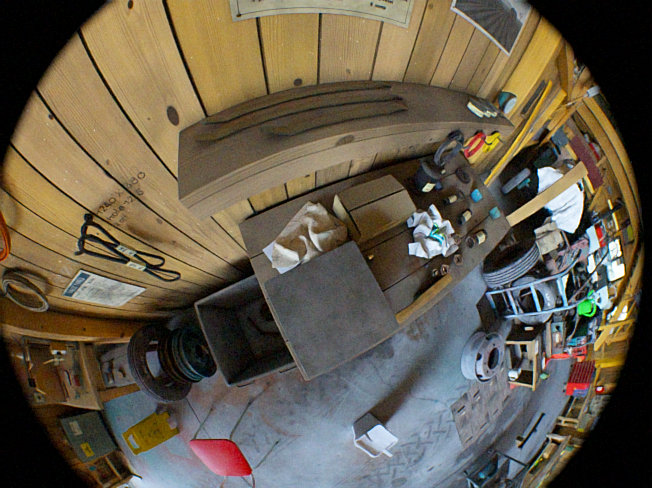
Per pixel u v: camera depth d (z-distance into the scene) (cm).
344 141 28.4
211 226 65.5
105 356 91.4
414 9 13.1
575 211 64.0
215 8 8.3
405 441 102.5
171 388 80.7
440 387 120.0
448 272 64.6
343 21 18.2
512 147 104.3
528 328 114.5
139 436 52.9
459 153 90.8
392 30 20.6
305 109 28.1
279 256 66.0
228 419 108.7
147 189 34.9
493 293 136.2
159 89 17.1
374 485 81.9
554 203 95.3
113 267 45.9
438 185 74.6
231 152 25.2
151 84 15.1
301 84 32.4
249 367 104.4
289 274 47.1
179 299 110.4
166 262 67.2
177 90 19.9
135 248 48.0
